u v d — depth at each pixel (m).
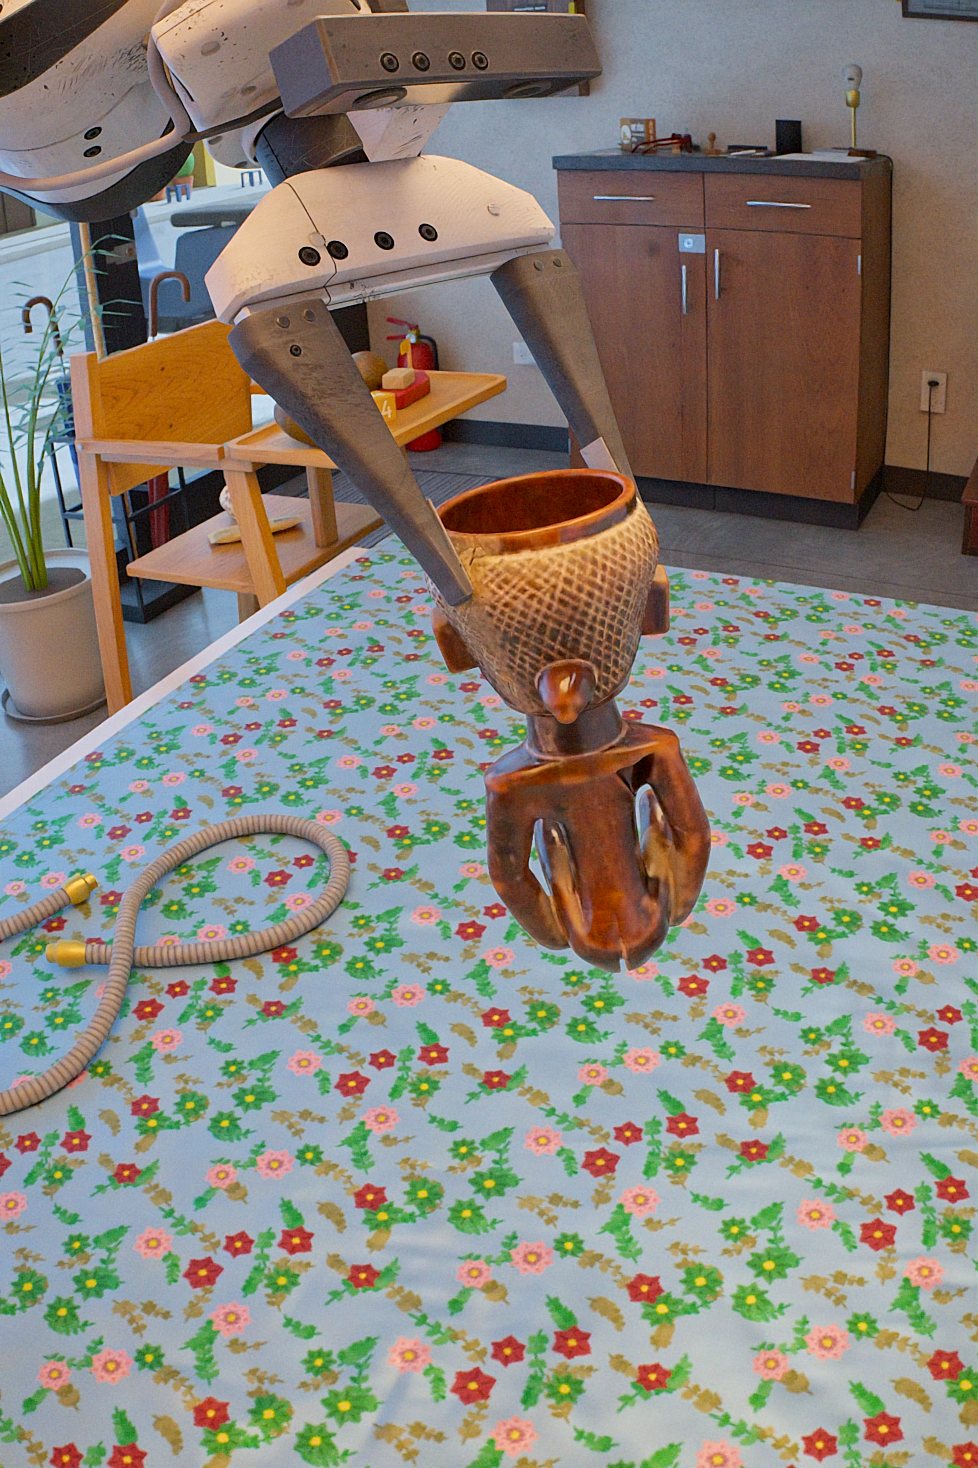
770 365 3.154
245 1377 0.534
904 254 3.238
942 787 0.950
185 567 1.880
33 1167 0.656
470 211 0.435
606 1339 0.547
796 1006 0.747
